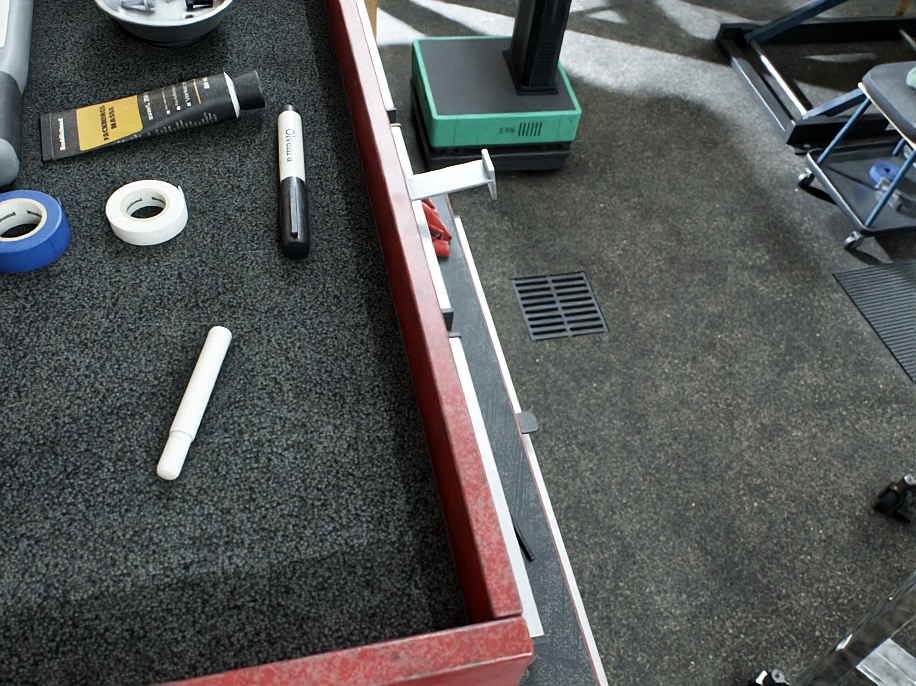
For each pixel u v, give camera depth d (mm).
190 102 564
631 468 1913
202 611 381
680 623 1698
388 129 519
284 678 315
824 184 2450
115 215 511
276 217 539
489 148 2406
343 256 523
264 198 549
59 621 373
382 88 656
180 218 518
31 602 377
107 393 447
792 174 2619
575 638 685
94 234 517
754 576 1775
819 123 2660
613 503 1854
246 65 636
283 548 402
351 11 597
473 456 381
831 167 2512
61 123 572
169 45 638
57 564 388
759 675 1568
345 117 608
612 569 1758
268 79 628
